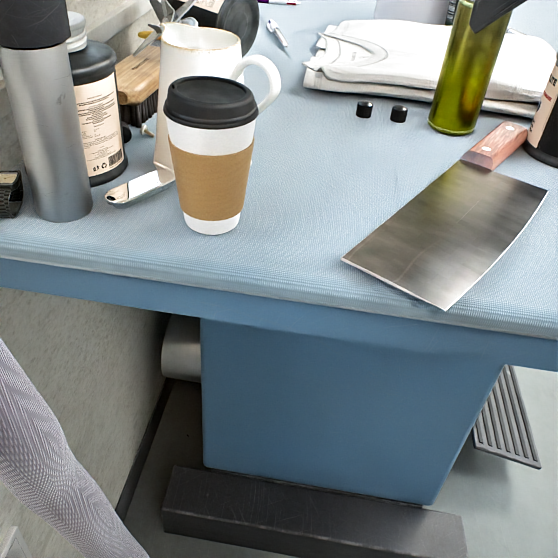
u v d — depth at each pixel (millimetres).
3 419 146
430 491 1044
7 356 143
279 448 1032
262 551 1094
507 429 1222
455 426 913
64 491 199
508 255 424
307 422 968
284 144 553
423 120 626
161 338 1227
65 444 184
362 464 1023
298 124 594
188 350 1043
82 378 803
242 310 421
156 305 432
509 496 1223
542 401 1444
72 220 421
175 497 1067
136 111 550
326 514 1059
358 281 387
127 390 1030
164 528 1096
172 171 477
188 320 1073
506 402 1284
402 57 742
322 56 749
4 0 316
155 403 1258
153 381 1212
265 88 674
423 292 363
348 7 1039
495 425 1216
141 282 419
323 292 386
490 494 1224
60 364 721
